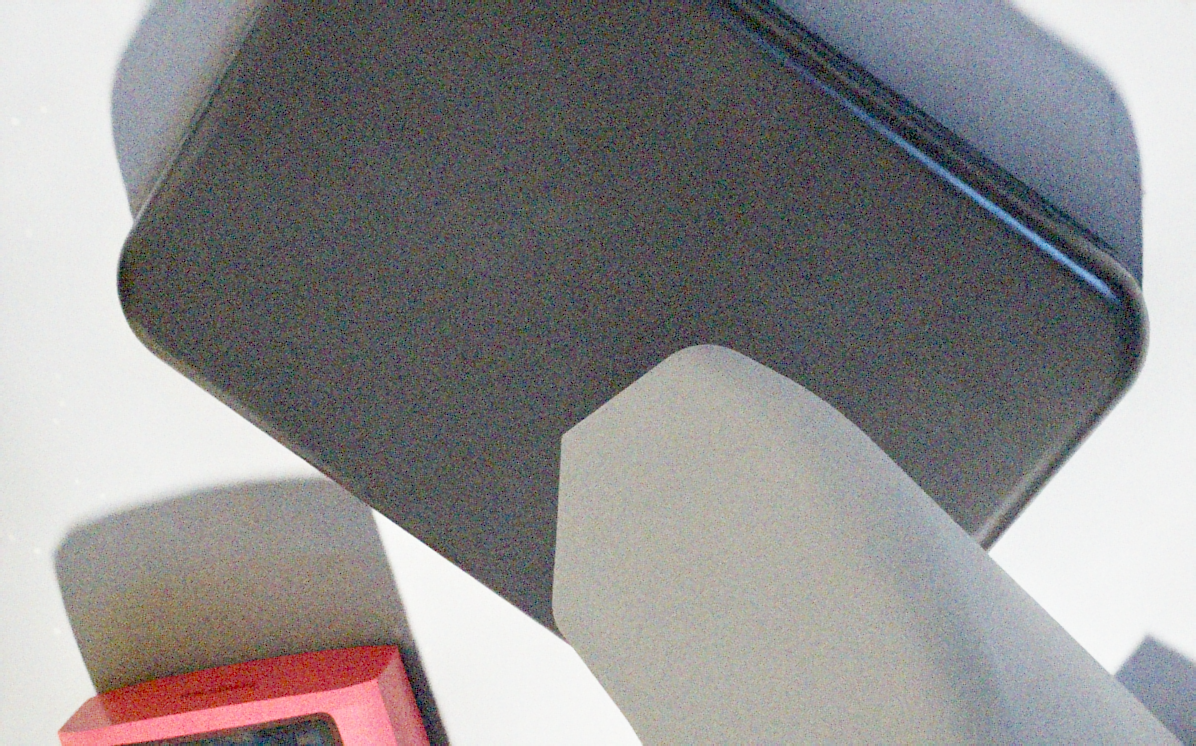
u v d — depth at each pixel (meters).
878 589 0.094
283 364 0.221
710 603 0.104
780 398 0.118
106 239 0.233
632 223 0.206
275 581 0.246
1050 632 0.109
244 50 0.209
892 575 0.094
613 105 0.202
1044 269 0.199
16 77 0.228
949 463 0.209
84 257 0.235
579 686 0.242
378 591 0.243
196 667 0.253
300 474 0.239
